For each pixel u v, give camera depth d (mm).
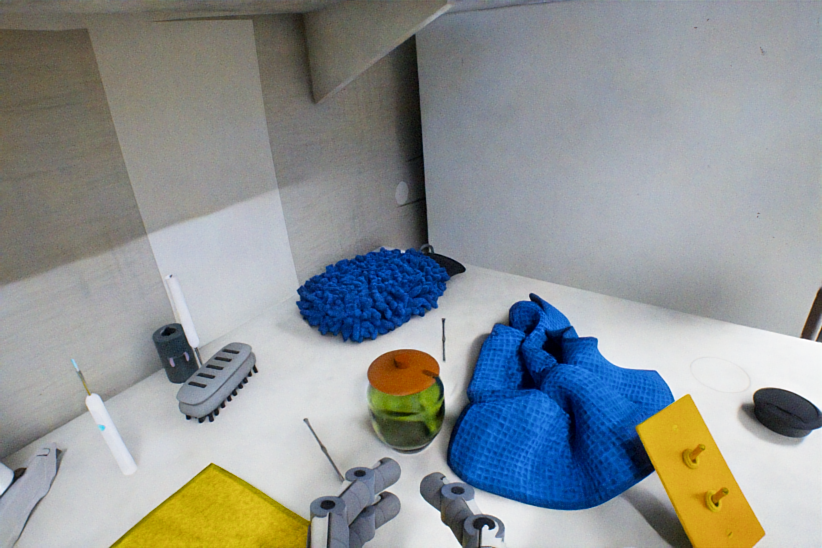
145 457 409
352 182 784
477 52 688
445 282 716
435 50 731
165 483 379
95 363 480
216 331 613
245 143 593
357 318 569
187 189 538
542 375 439
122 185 472
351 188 785
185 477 385
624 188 630
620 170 624
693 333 523
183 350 509
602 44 571
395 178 881
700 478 292
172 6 438
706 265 594
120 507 354
